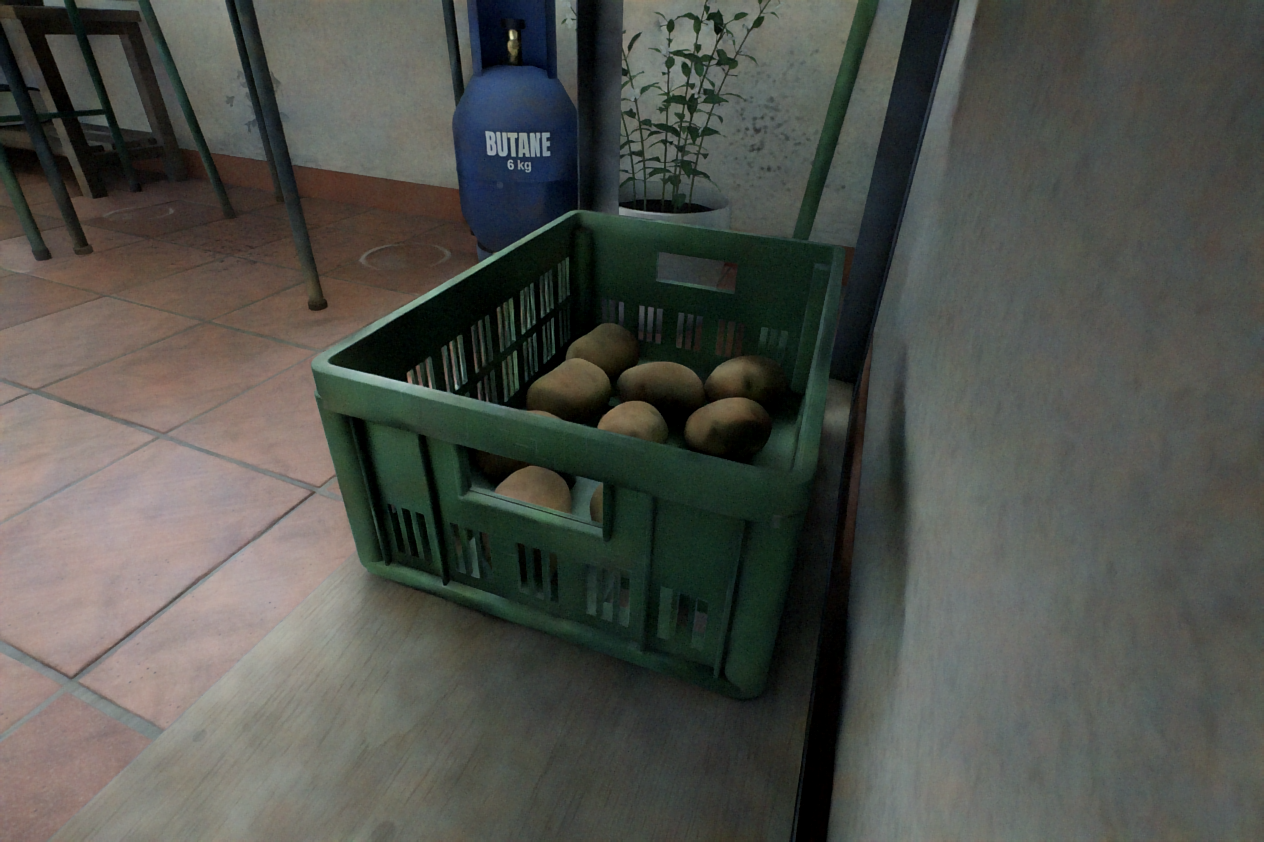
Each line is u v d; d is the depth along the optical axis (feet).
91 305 3.475
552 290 2.097
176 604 1.770
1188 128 0.373
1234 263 0.299
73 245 4.309
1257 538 0.245
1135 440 0.353
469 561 1.301
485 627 1.347
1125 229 0.429
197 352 3.063
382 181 5.267
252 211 5.226
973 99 1.336
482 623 1.355
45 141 3.824
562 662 1.281
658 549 1.089
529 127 3.558
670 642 1.201
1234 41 0.344
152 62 5.635
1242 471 0.262
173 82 4.465
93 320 3.314
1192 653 0.267
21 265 3.948
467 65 4.528
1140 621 0.310
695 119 4.114
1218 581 0.261
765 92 3.882
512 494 1.410
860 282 2.189
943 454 0.845
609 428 1.666
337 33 4.799
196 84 5.565
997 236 0.815
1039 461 0.492
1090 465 0.402
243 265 4.117
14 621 1.699
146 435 2.455
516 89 3.542
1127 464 0.356
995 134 0.991
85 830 0.987
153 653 1.633
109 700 1.523
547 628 1.279
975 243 0.954
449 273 4.140
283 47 5.041
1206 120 0.355
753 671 1.129
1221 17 0.364
